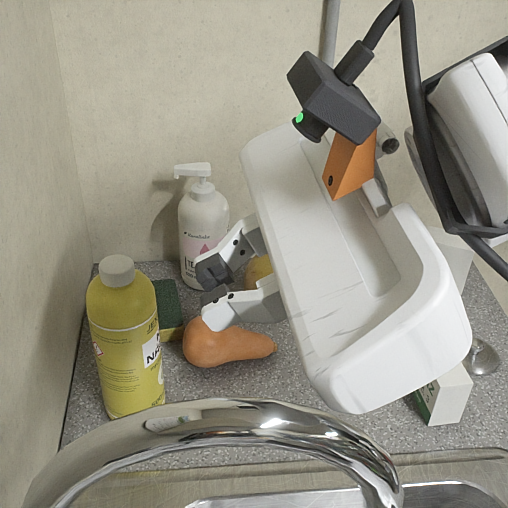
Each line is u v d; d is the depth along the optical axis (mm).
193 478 646
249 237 347
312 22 760
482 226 273
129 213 903
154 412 277
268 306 308
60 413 697
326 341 258
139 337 613
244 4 738
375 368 249
